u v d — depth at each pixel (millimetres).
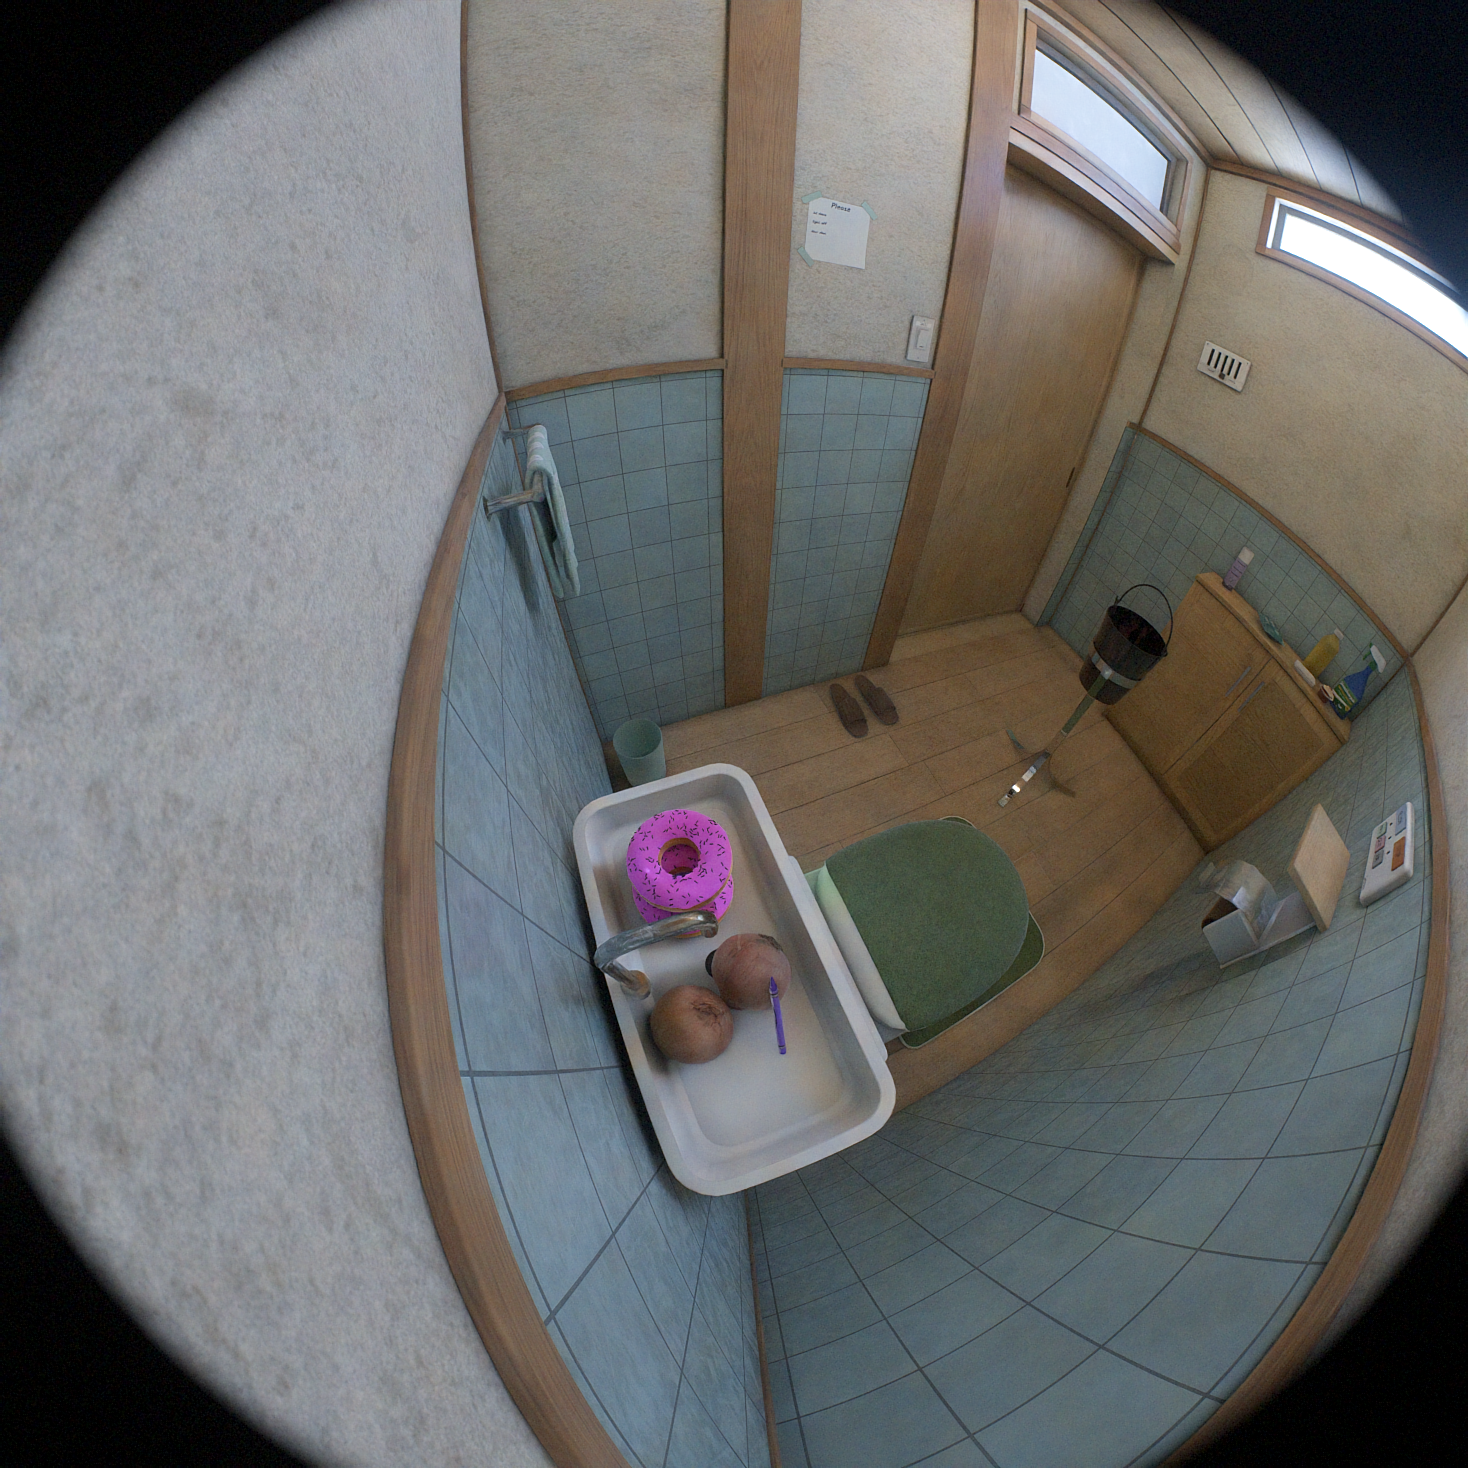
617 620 1277
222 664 74
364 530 171
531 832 367
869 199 560
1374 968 150
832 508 1239
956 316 829
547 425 799
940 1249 298
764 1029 396
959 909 835
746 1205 652
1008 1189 356
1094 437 1424
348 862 120
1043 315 962
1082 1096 477
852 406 998
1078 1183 283
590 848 473
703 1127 336
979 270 721
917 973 763
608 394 798
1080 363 1133
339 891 110
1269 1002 296
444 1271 60
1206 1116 229
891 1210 446
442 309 303
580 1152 187
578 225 493
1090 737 1729
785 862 464
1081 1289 136
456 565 296
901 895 856
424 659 211
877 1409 97
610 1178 202
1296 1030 209
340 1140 62
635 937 266
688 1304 171
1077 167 422
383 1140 76
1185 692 1340
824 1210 531
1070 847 1415
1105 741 1718
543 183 398
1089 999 922
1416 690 343
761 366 849
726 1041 349
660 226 543
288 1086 56
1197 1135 215
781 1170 286
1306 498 709
